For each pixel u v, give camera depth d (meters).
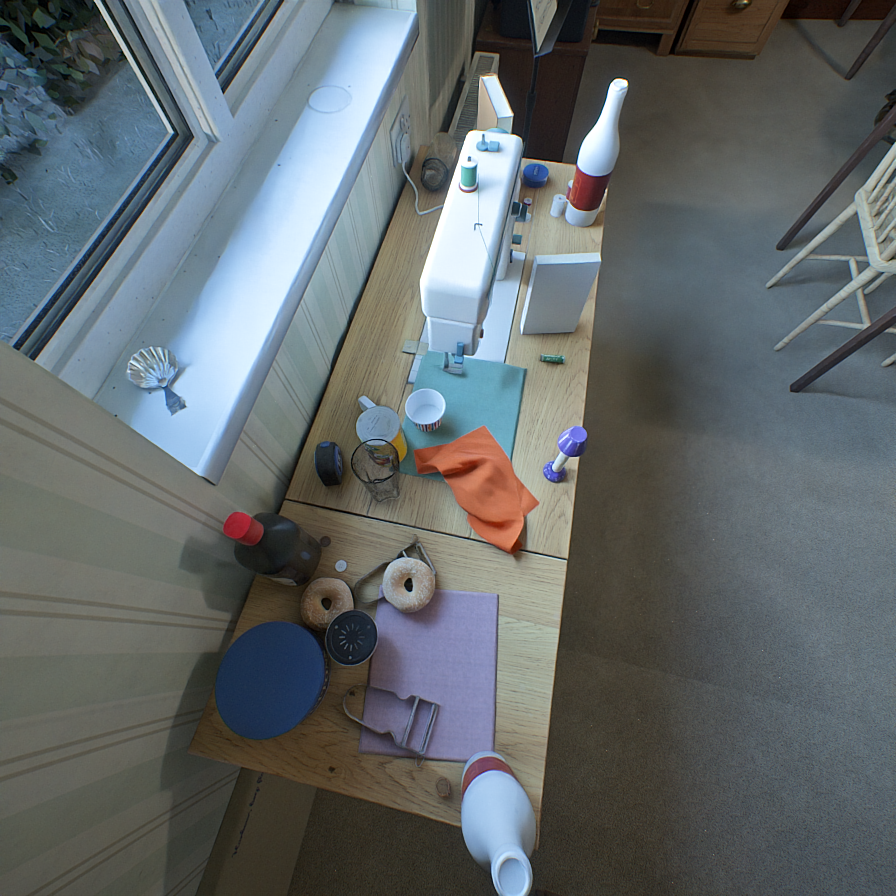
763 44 2.630
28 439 0.372
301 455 0.862
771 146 2.397
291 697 0.633
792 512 1.586
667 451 1.686
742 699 1.352
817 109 2.507
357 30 1.049
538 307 0.899
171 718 0.646
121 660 0.525
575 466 0.847
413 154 1.265
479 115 1.044
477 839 0.463
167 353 0.664
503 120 0.937
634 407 1.765
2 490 0.361
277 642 0.663
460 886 1.186
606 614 1.452
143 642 0.554
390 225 1.117
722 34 2.613
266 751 0.666
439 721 0.678
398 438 0.779
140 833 0.637
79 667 0.470
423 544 0.790
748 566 1.511
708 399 1.777
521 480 0.837
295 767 0.658
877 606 1.459
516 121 1.936
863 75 2.609
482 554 0.781
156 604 0.563
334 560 0.780
